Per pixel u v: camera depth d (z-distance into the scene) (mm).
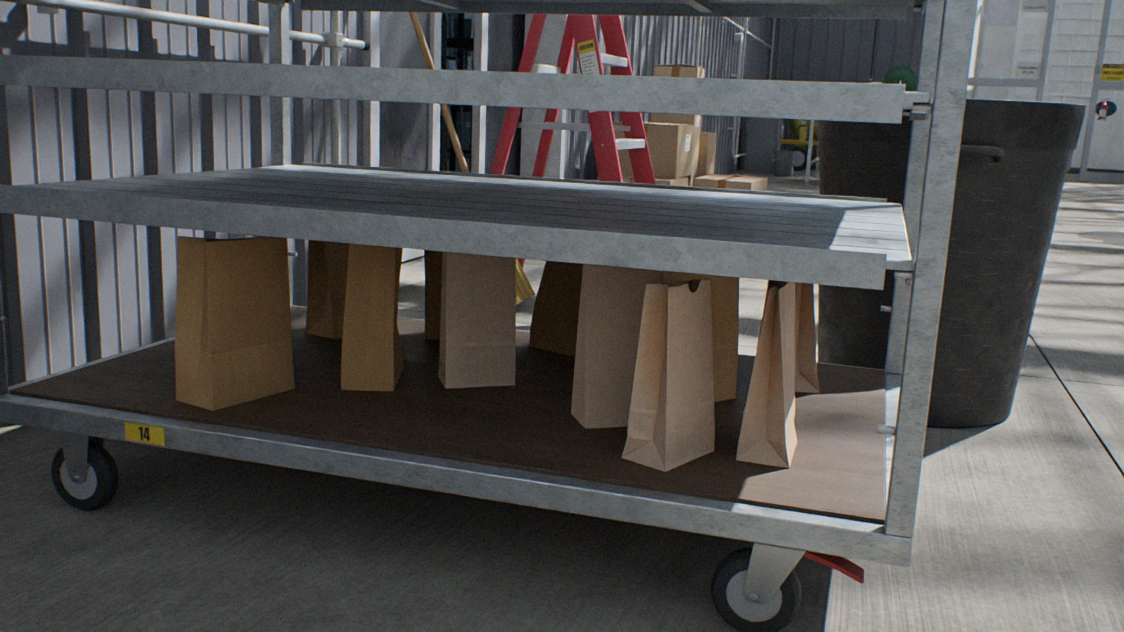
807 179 10918
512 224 1372
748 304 3921
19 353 2219
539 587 1546
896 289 2089
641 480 1434
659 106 1282
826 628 1459
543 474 1459
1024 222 2314
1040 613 1532
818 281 1264
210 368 1650
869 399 1899
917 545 1758
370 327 1807
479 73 1345
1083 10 15779
